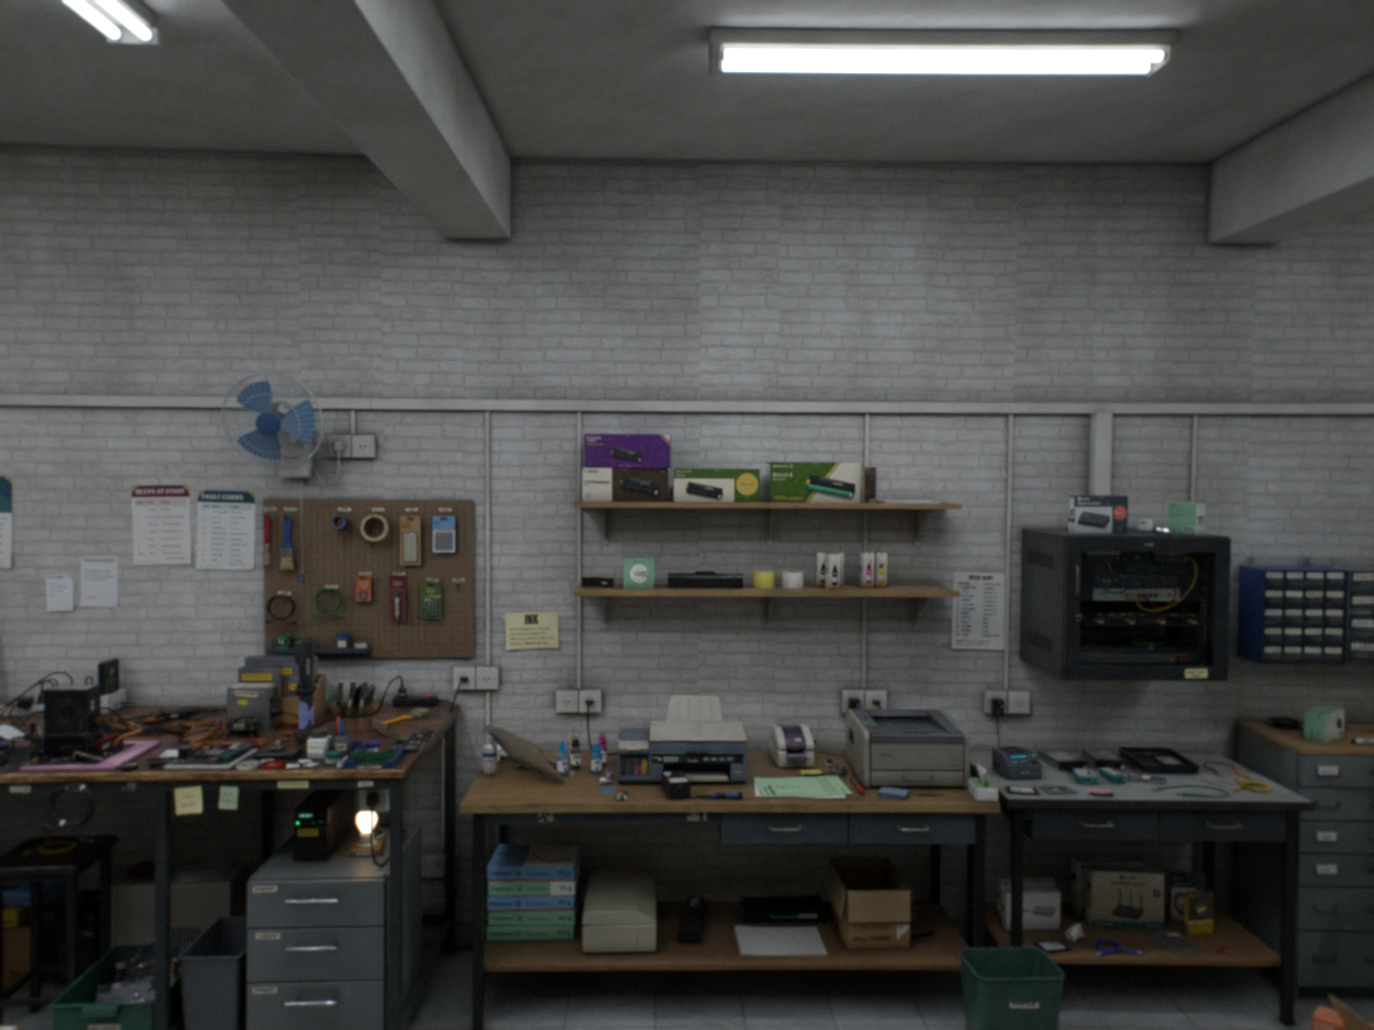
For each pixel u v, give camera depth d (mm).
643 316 4018
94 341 3977
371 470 4021
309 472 3969
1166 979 3902
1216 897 4170
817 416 4050
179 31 2877
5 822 4050
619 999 3704
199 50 3003
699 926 3715
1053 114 3482
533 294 4005
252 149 3920
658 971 3906
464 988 3781
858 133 3668
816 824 3486
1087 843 4149
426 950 4073
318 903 3174
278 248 3976
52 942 3808
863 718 3794
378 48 2191
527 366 4016
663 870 4116
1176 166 4038
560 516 4045
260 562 4027
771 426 4048
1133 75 3148
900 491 4070
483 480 4032
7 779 3149
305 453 3940
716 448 4047
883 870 3951
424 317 4000
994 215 4031
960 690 4111
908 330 4043
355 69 2308
